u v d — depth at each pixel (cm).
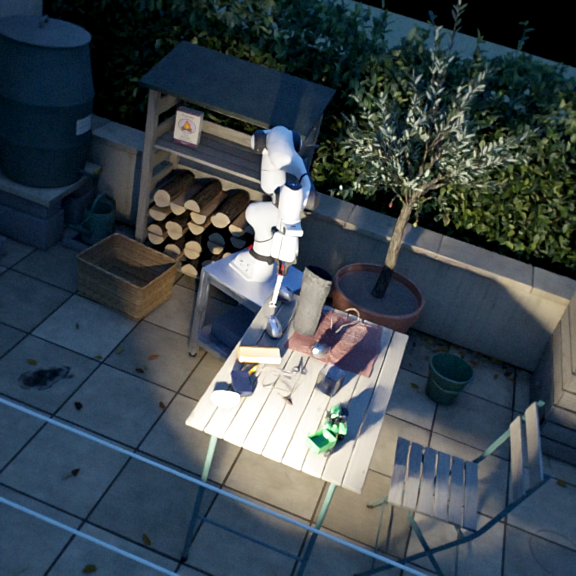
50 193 387.3
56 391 317.3
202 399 231.4
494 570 289.4
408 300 371.9
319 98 353.2
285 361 256.6
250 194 403.4
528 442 242.1
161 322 373.7
